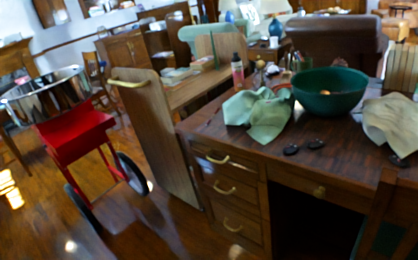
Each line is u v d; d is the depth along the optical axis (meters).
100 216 1.684
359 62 2.040
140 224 1.560
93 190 1.957
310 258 1.154
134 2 5.225
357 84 0.879
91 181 2.072
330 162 0.674
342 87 0.944
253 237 1.149
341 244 1.178
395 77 0.932
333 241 1.203
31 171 2.414
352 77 0.899
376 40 1.801
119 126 2.950
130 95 1.264
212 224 1.380
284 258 1.185
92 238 1.518
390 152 0.654
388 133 0.629
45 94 1.128
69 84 1.212
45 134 1.232
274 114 0.844
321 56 2.236
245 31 4.336
